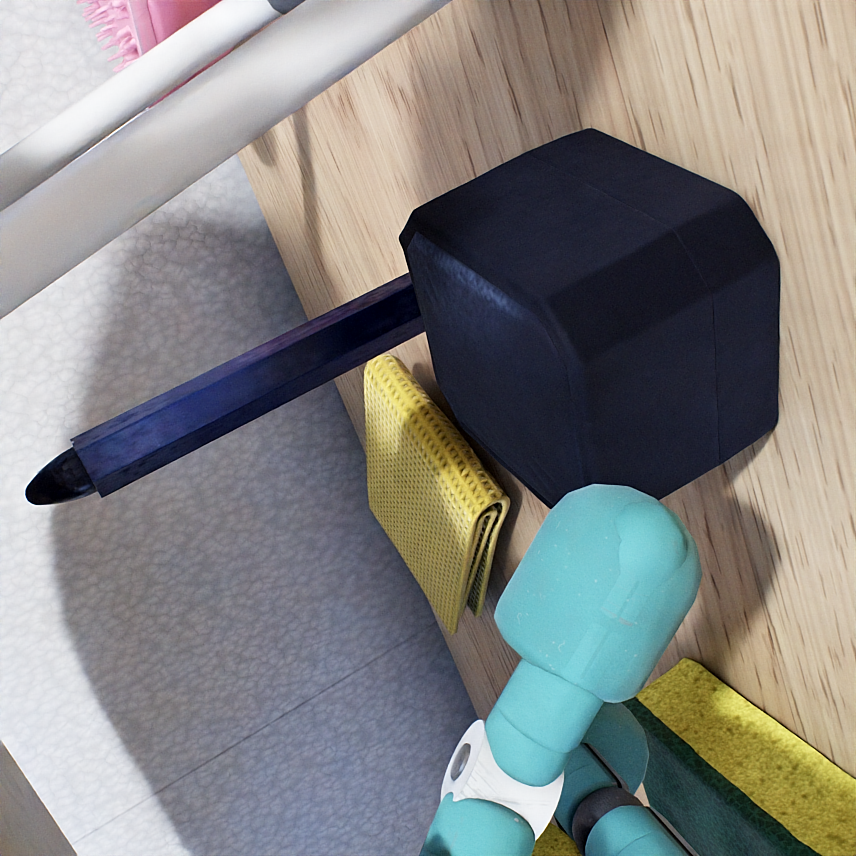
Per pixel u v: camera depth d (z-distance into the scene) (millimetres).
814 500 190
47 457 443
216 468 475
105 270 436
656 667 296
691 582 143
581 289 157
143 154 136
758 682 245
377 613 528
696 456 179
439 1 144
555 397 164
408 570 530
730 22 152
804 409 180
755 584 224
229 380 223
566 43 190
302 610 510
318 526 503
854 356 163
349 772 543
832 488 184
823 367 171
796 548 203
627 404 164
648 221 165
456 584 361
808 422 181
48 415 439
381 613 529
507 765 143
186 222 445
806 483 190
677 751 246
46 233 134
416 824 569
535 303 157
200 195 445
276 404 230
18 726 464
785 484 196
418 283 193
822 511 190
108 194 135
